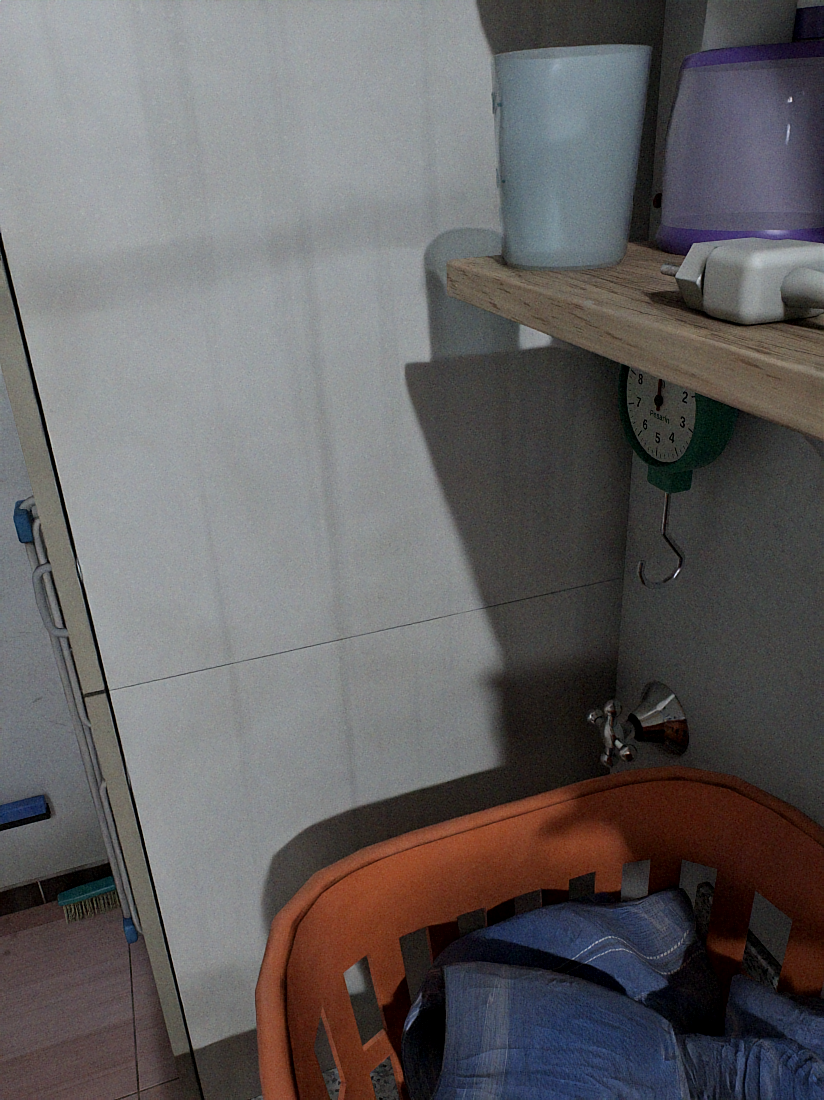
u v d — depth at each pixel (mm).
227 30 489
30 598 1631
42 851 1860
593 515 712
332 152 533
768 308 257
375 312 582
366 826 764
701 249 276
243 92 504
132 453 565
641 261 394
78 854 1894
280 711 685
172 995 766
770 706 595
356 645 684
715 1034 492
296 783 718
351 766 731
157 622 618
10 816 1703
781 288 256
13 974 1749
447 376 619
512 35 542
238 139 513
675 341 266
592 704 798
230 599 631
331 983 499
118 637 613
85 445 553
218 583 622
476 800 797
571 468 686
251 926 765
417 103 539
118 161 496
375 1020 871
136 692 635
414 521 657
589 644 767
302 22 500
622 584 752
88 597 594
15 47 460
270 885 753
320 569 646
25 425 537
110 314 527
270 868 746
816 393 216
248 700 670
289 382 581
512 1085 373
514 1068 379
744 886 556
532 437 663
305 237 548
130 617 610
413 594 683
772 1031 428
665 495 613
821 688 544
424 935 846
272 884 754
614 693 802
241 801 707
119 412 552
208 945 756
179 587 613
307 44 505
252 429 586
